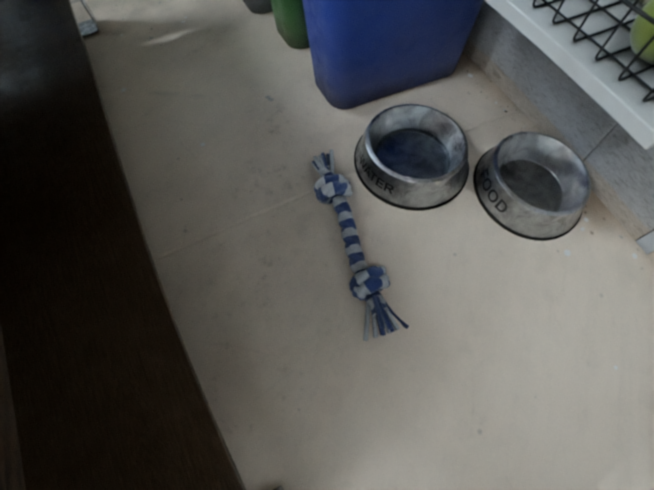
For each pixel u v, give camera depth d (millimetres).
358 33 559
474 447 481
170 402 356
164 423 347
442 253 599
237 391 513
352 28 544
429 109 650
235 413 500
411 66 686
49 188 461
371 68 645
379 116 640
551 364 526
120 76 777
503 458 475
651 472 465
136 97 748
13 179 468
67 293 401
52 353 373
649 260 595
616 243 608
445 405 505
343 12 514
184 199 641
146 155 682
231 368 526
